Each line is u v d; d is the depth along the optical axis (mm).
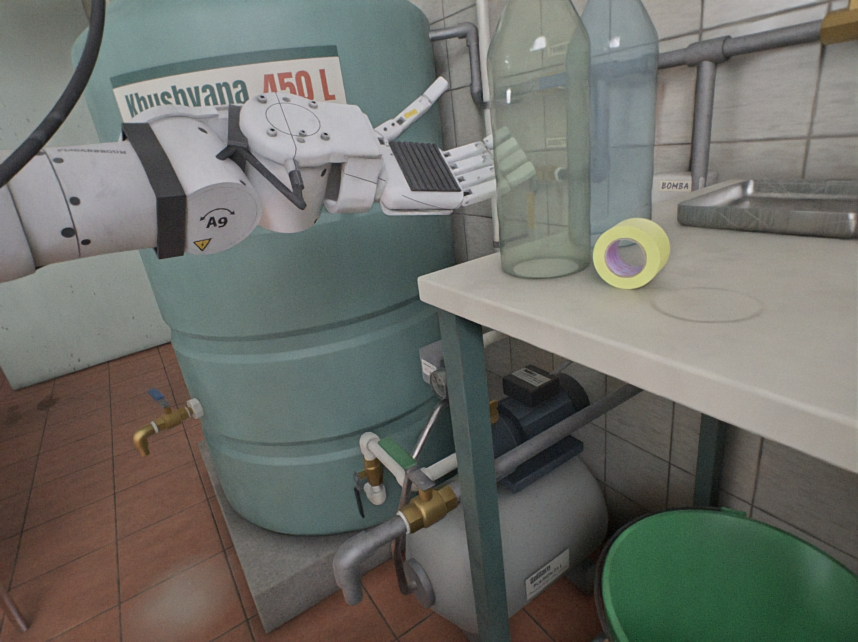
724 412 231
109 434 1944
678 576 668
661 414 937
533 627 992
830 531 739
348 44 810
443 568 848
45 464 1800
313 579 1082
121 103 814
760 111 651
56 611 1183
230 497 1208
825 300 289
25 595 1241
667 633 693
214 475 1407
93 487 1630
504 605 593
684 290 332
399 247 964
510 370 1310
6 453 1911
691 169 706
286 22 757
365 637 1019
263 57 761
